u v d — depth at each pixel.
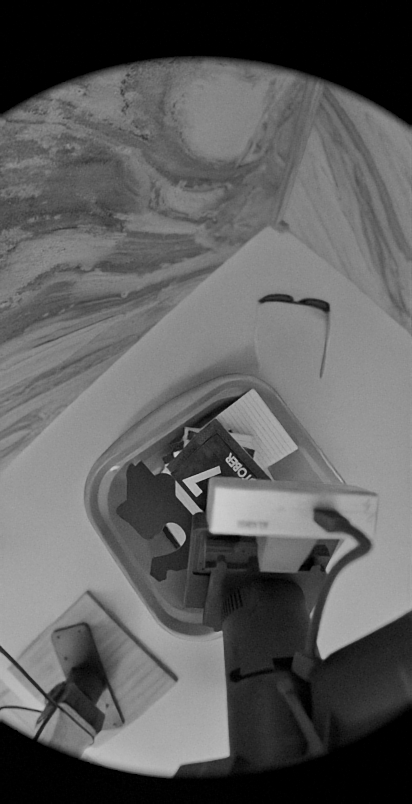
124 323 0.518
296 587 0.193
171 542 0.520
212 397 0.467
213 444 0.301
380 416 0.580
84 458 0.566
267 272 0.633
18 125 0.183
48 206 0.260
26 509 0.550
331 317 0.598
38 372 0.435
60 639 0.487
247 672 0.148
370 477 0.559
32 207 0.248
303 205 0.570
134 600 0.523
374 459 0.565
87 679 0.447
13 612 0.516
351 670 0.112
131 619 0.517
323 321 0.614
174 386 0.590
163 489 0.336
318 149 0.455
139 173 0.306
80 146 0.236
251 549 0.188
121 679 0.485
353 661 0.115
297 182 0.538
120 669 0.488
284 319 0.614
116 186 0.299
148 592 0.411
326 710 0.106
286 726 0.120
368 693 0.099
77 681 0.435
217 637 0.387
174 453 0.512
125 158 0.279
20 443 0.539
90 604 0.508
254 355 0.601
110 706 0.467
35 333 0.373
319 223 0.576
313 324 0.612
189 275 0.566
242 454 0.298
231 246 0.604
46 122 0.197
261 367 0.596
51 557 0.535
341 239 0.567
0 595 0.521
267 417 0.457
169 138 0.296
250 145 0.398
